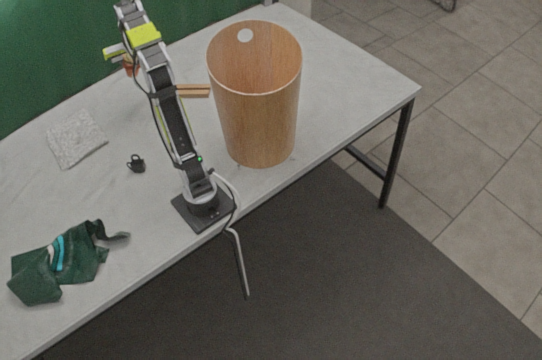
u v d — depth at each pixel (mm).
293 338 1760
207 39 1791
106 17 1506
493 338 1707
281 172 1330
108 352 1695
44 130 1470
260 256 2014
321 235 2082
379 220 2129
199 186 1169
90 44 1506
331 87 1577
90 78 1609
